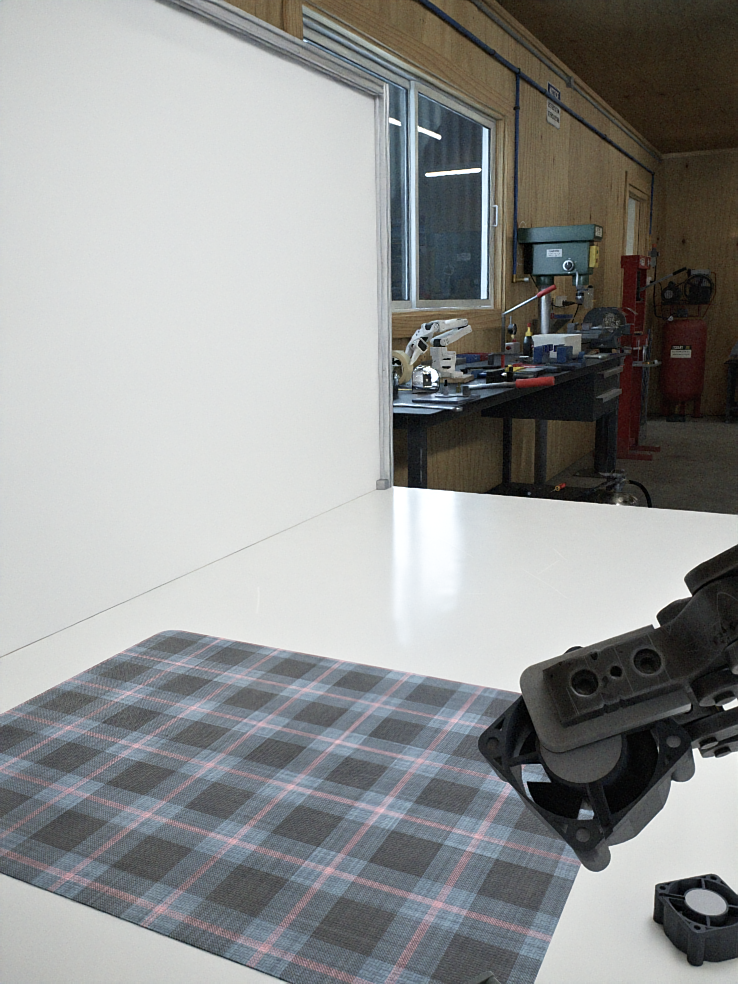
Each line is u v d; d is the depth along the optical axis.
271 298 1.246
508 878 0.515
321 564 1.151
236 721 0.716
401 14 3.306
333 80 1.355
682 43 4.895
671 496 5.290
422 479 2.187
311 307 1.349
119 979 0.444
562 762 0.218
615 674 0.217
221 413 1.159
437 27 3.611
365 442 1.556
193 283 1.085
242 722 0.714
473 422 4.388
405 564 1.144
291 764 0.648
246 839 0.557
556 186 5.394
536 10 4.296
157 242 1.019
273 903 0.497
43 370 0.881
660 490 5.462
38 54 0.845
